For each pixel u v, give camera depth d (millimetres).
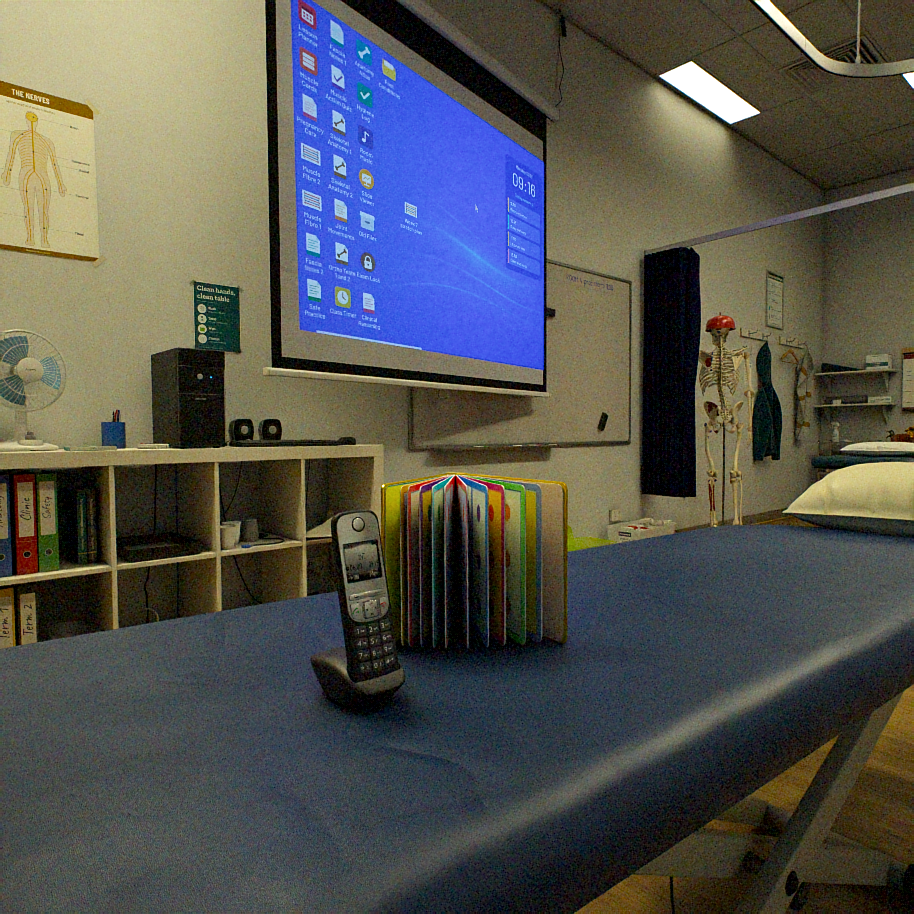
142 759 488
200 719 554
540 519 729
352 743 509
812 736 622
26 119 2312
